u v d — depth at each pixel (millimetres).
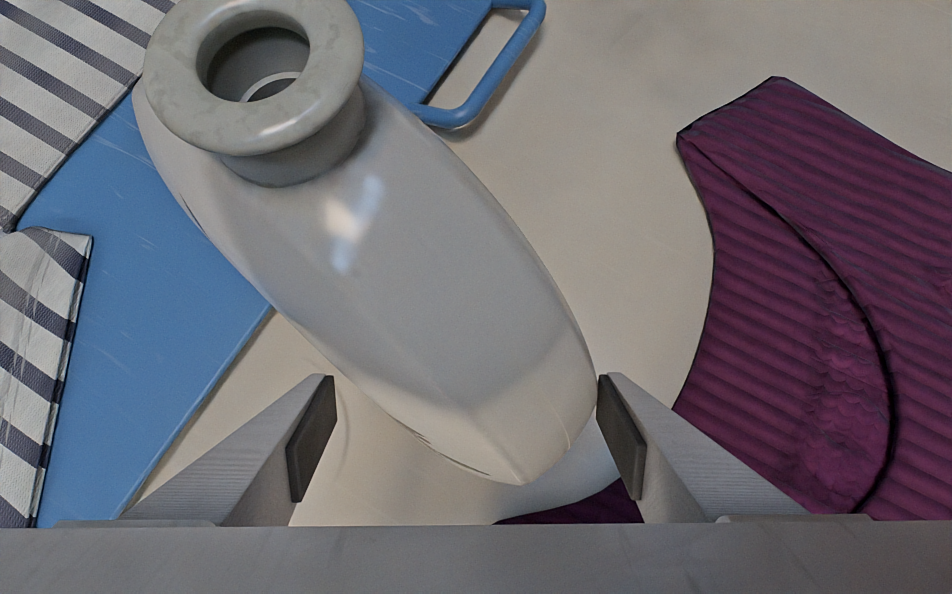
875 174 247
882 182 246
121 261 246
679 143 260
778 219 251
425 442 123
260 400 236
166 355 233
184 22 78
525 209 262
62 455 221
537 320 99
